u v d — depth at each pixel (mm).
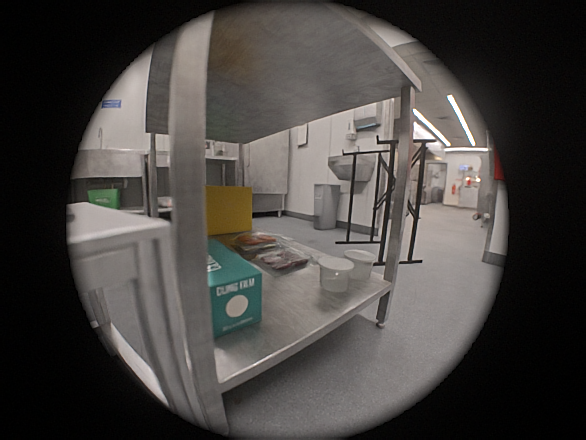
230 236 1198
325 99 720
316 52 442
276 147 2949
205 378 271
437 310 797
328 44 407
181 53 187
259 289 436
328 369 529
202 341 261
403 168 600
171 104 208
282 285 627
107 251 161
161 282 216
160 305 218
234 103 781
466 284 1021
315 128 2776
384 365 534
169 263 219
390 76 514
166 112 852
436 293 945
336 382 485
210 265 458
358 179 2076
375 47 396
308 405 419
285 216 3411
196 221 233
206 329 262
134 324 643
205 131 1217
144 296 195
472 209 7645
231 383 303
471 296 884
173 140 203
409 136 573
